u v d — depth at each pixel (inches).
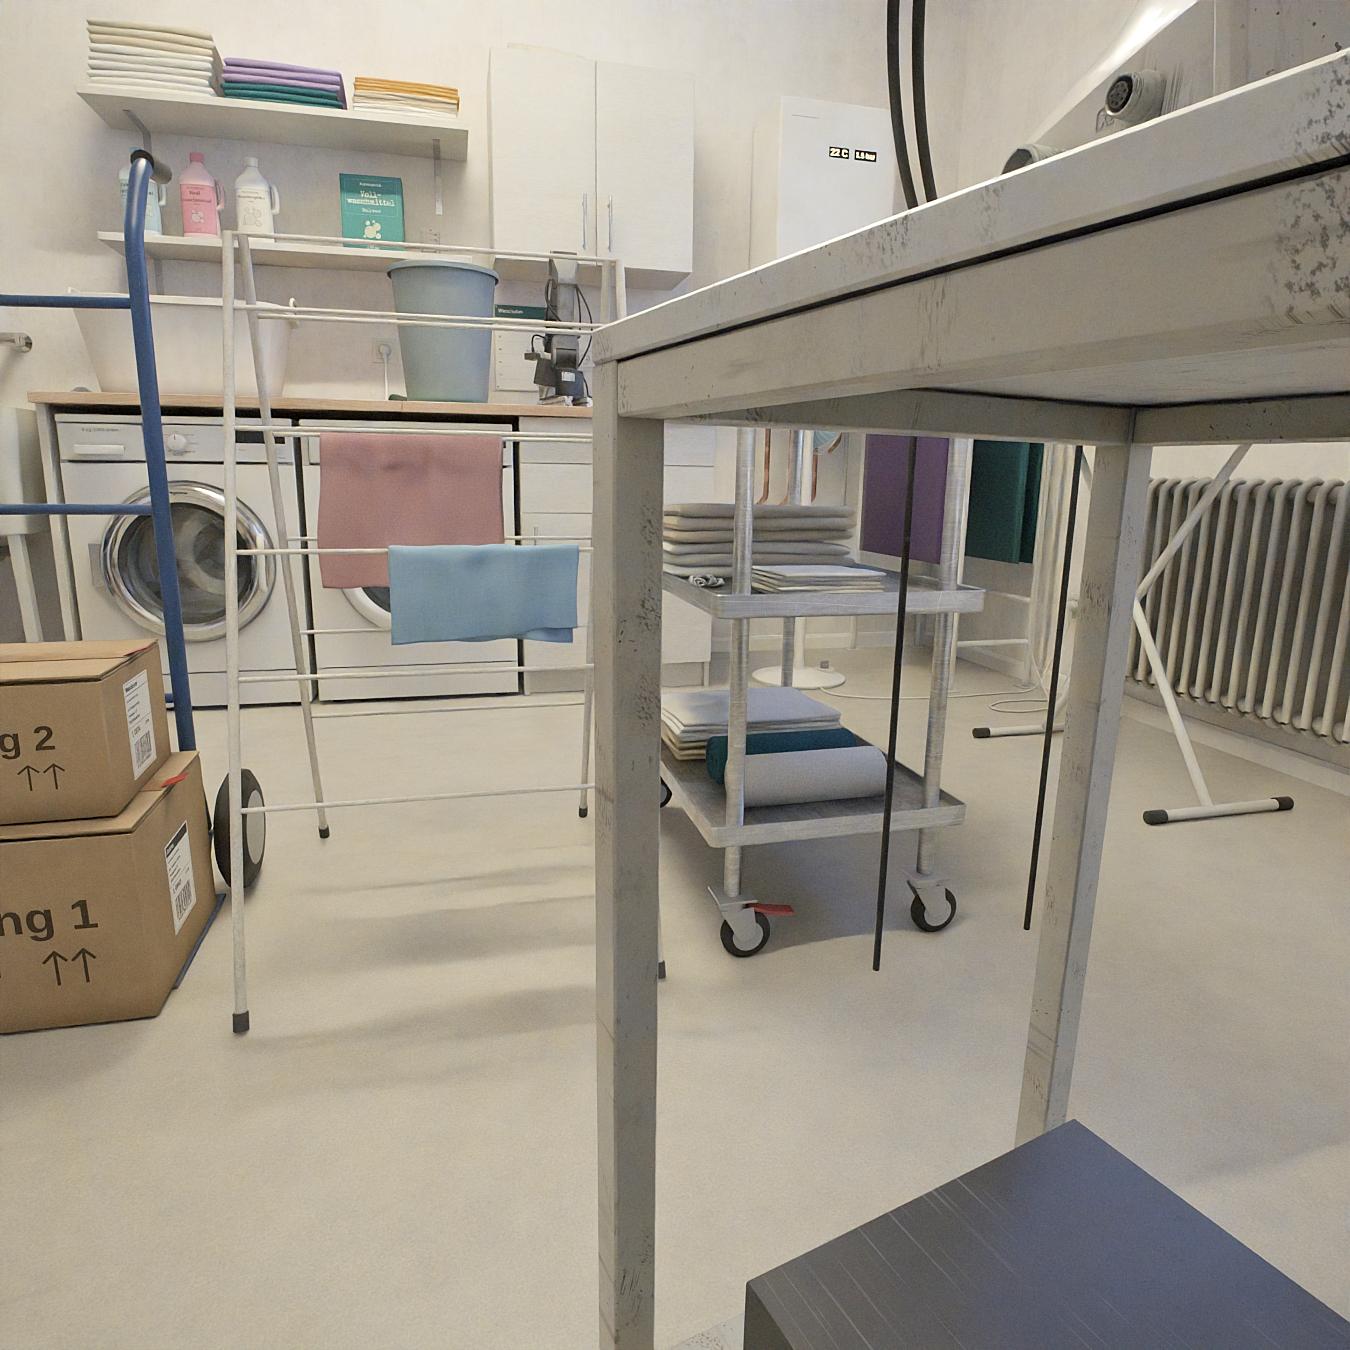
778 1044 41.59
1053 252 7.11
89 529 92.01
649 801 16.95
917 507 117.89
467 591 46.60
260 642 98.76
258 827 57.02
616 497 15.39
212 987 45.37
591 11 114.68
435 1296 28.28
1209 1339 17.10
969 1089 38.57
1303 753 80.94
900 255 8.60
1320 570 75.28
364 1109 36.78
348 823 67.41
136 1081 38.11
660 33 117.37
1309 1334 17.17
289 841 63.87
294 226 111.27
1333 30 9.69
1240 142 5.70
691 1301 28.27
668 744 62.05
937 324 8.32
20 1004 40.72
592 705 103.99
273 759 82.34
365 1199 32.11
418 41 110.38
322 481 51.01
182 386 93.08
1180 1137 35.70
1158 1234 19.60
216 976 46.39
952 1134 35.84
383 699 105.31
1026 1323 17.46
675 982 46.67
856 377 9.43
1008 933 52.21
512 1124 36.10
